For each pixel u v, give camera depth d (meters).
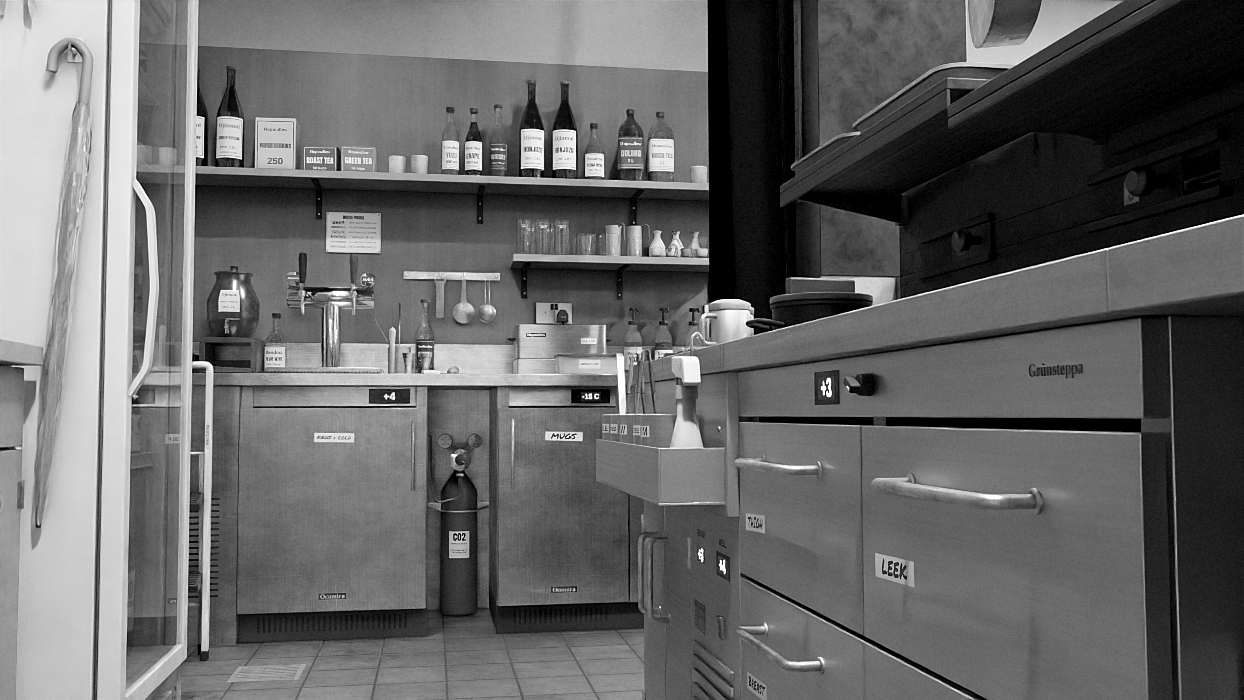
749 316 1.822
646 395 2.068
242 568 3.622
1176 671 0.648
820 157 1.393
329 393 3.741
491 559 4.137
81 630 1.978
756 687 1.412
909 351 0.967
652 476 1.535
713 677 1.605
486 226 4.417
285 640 3.690
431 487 4.121
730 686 1.526
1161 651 0.647
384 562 3.699
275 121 4.160
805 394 1.235
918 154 1.276
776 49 2.413
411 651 3.525
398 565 3.706
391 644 3.633
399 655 3.466
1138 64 0.829
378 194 4.352
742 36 2.421
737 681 1.501
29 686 1.958
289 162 4.158
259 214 4.271
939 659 0.906
